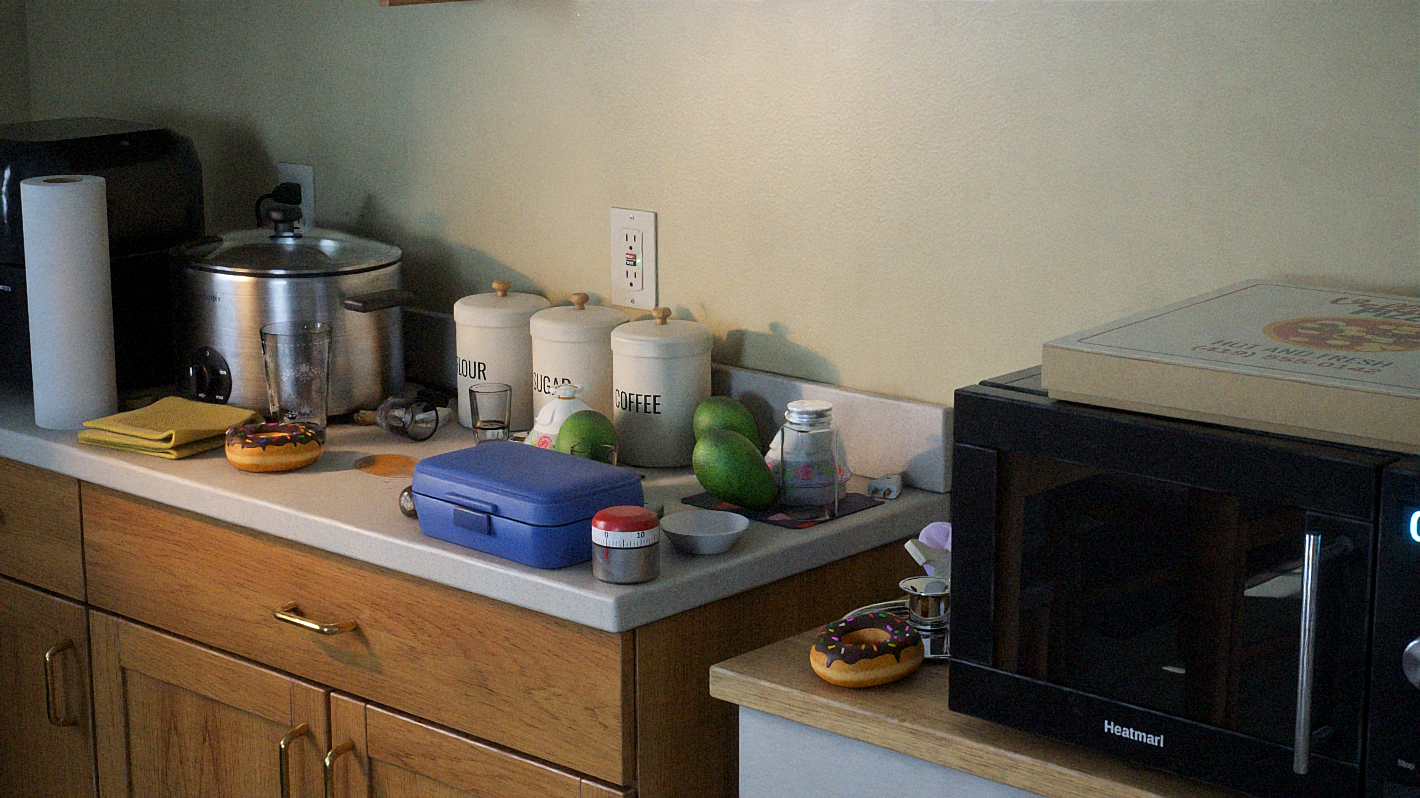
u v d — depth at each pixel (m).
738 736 2.457
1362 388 1.850
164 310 3.126
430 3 3.067
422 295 3.165
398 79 3.129
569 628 2.360
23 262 3.003
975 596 2.085
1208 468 1.914
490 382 2.889
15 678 3.049
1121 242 2.459
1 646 3.058
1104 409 1.991
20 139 3.030
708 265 2.830
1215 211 2.383
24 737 3.057
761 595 2.451
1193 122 2.383
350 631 2.572
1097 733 2.024
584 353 2.795
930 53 2.576
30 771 3.061
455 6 3.038
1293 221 2.330
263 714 2.708
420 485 2.464
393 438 2.874
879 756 2.187
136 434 2.810
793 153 2.720
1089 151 2.467
